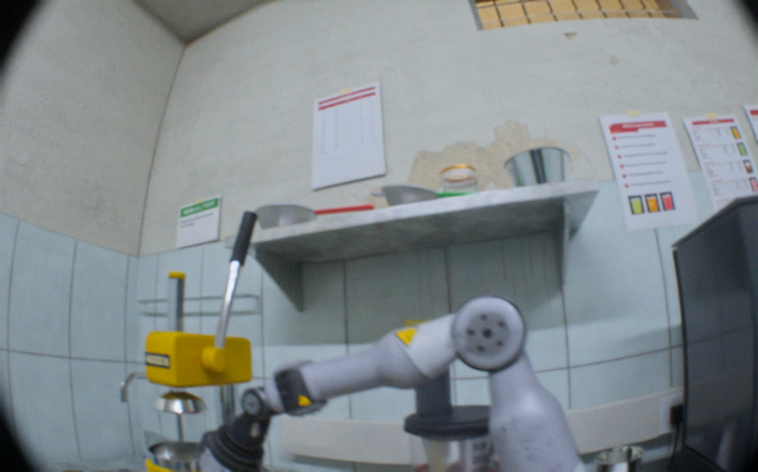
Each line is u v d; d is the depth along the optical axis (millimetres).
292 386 347
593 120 820
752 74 659
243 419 353
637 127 769
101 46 1021
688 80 743
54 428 701
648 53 799
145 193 1295
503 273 808
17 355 647
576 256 762
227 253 1069
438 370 311
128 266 1171
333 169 1009
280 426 887
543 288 771
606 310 713
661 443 587
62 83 867
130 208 1214
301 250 824
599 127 811
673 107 749
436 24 1039
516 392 281
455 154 917
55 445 679
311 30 1209
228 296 571
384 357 322
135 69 1220
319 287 942
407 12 1088
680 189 702
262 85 1212
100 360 968
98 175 1065
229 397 580
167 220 1217
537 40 918
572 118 839
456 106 948
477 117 921
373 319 878
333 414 852
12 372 612
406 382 316
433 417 518
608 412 624
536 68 900
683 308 502
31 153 770
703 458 357
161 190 1273
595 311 721
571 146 825
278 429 886
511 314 292
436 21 1042
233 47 1350
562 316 744
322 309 926
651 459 576
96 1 942
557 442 254
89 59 974
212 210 1130
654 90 776
